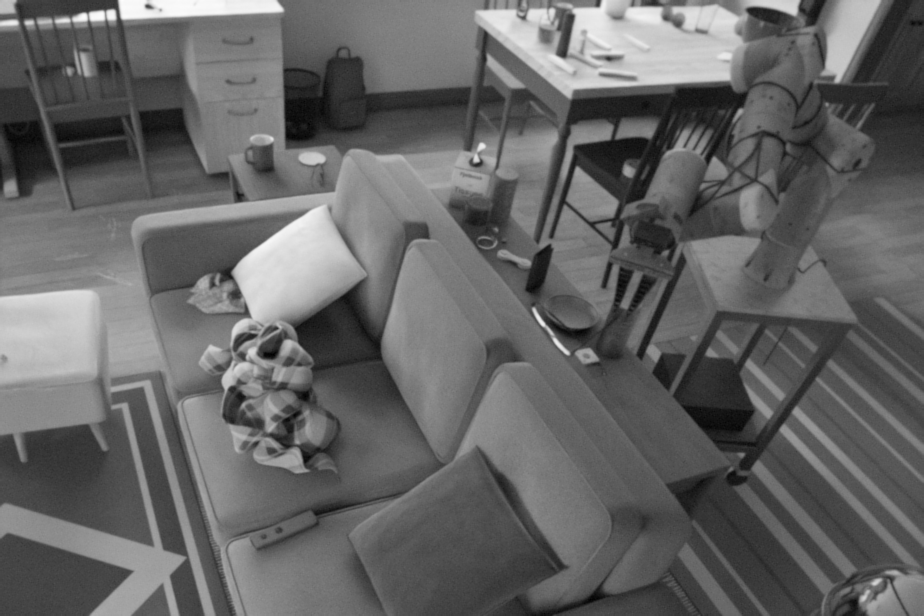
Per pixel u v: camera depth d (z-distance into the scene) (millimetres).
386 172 2084
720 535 2388
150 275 2264
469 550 1467
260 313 2113
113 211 3297
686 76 3008
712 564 2308
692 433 1640
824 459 2670
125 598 2040
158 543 2168
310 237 2127
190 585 2086
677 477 1547
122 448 2391
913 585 1419
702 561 2312
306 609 1582
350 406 1993
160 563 2124
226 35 3087
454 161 3906
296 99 3710
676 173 1430
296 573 1636
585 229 3576
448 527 1508
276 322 1915
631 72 2925
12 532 2144
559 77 2856
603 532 1356
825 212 1853
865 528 2468
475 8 3993
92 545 2141
